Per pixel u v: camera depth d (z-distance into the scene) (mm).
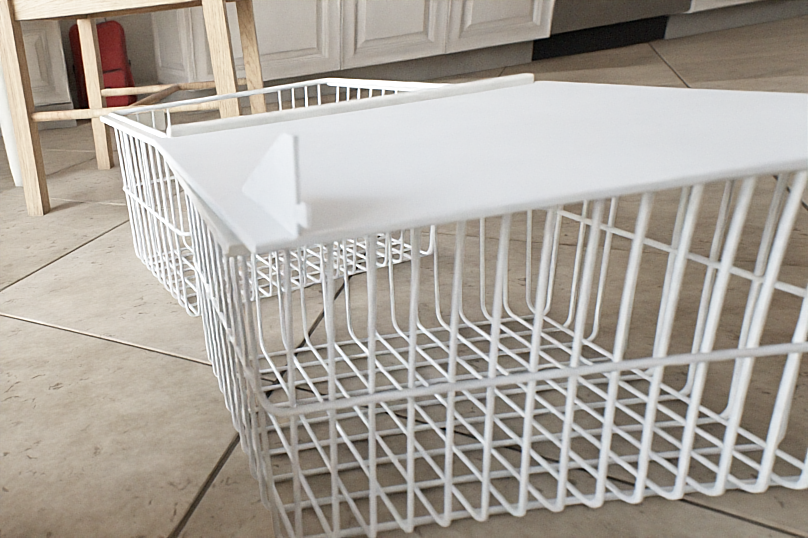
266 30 2279
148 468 487
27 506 466
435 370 578
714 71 1920
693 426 400
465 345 615
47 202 1222
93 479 483
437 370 578
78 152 1835
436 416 517
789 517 423
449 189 328
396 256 838
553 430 496
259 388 370
